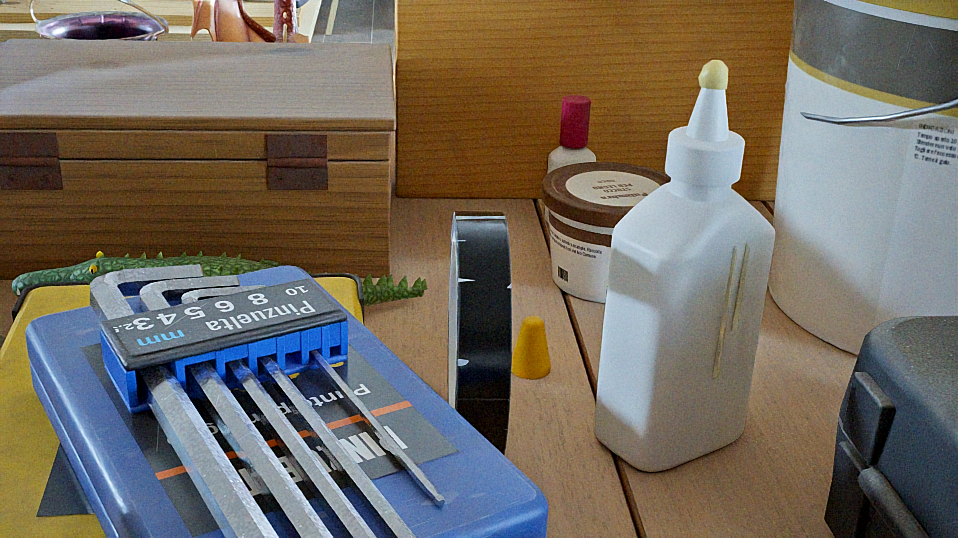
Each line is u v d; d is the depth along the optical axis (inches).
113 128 22.99
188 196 23.75
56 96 23.95
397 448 13.40
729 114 29.00
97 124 22.92
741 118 29.07
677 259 16.83
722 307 17.72
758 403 20.72
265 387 14.83
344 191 24.01
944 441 13.76
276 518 12.37
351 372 15.26
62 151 23.09
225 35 32.52
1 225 23.66
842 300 22.27
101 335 14.80
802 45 22.01
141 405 14.15
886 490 14.75
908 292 21.27
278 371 14.62
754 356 18.84
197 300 16.27
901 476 14.69
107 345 14.56
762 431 19.86
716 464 18.89
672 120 28.97
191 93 24.50
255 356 14.74
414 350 22.06
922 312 21.31
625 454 18.63
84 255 24.11
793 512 17.76
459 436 13.96
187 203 23.81
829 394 21.10
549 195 23.77
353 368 15.36
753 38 28.19
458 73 28.05
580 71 28.24
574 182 24.54
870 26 20.01
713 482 18.42
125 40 30.11
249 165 23.57
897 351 15.36
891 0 19.38
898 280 21.29
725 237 17.15
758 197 30.06
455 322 19.90
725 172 16.94
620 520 17.42
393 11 178.63
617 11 27.66
